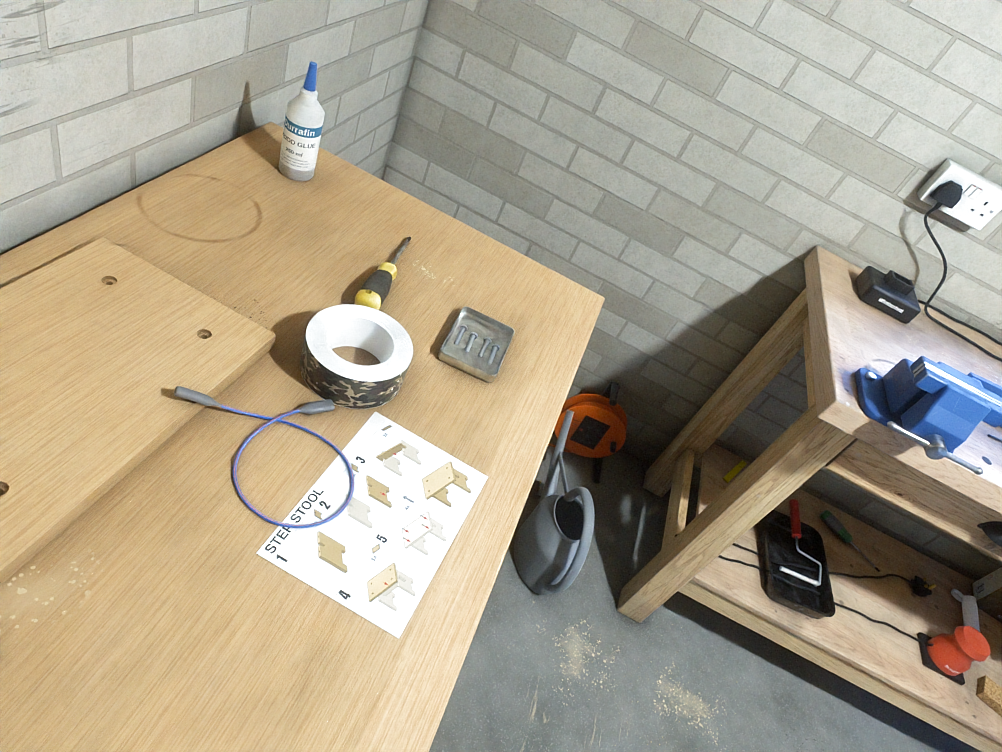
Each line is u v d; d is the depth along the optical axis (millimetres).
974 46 1238
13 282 660
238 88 980
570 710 1471
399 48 1472
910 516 1916
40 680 462
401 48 1483
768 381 1676
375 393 722
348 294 857
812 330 1316
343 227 952
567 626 1612
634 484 2032
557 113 1551
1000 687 1622
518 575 1660
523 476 752
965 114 1305
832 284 1410
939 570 1891
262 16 948
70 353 628
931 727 1804
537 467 770
